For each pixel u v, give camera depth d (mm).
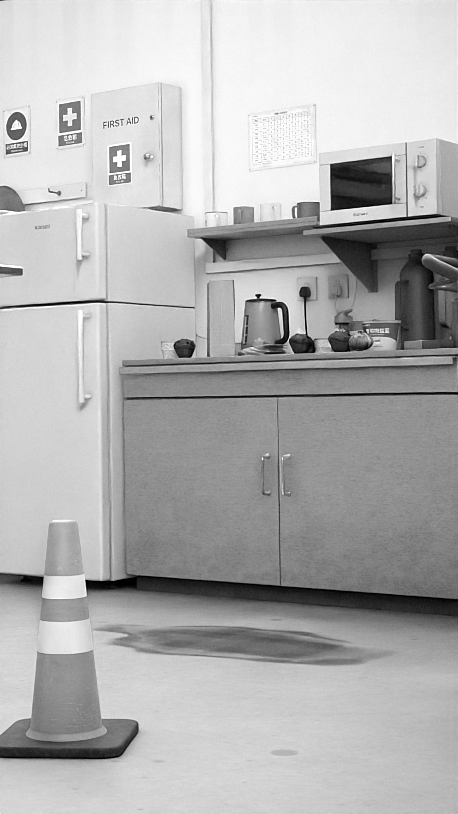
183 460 5248
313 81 5594
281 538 5002
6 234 5659
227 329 5255
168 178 5893
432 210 4851
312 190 5601
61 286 5493
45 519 5552
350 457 4838
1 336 5680
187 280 5831
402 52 5366
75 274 5451
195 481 5217
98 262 5394
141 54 6091
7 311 5660
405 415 4715
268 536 5034
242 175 5794
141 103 5901
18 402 5629
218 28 5857
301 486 4952
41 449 5561
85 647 2978
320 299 5584
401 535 4728
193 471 5222
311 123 5597
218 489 5158
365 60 5459
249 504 5080
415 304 5124
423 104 5317
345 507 4851
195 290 5936
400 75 5372
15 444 5641
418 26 5326
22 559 5624
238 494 5107
